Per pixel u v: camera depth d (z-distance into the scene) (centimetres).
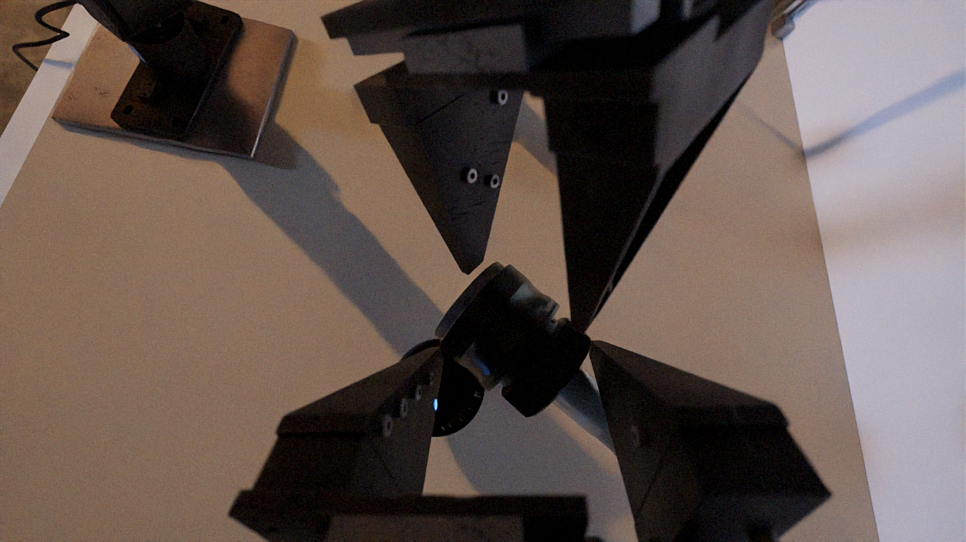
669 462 8.9
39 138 37.3
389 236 43.6
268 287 38.9
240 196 40.6
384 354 39.9
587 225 9.3
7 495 30.0
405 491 11.7
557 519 7.0
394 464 10.8
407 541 6.8
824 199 62.1
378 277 42.0
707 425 8.2
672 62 5.7
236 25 43.9
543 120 53.9
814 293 58.0
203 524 32.5
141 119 38.4
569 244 10.3
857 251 56.4
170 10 32.9
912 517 46.3
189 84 40.3
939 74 50.2
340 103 46.6
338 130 45.5
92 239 36.1
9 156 36.5
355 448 8.8
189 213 38.9
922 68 52.1
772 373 51.9
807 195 63.7
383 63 49.7
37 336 33.1
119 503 31.5
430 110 12.2
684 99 6.6
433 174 13.2
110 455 32.2
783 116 67.9
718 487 7.3
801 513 7.6
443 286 43.6
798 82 69.7
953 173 47.4
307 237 41.2
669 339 49.3
